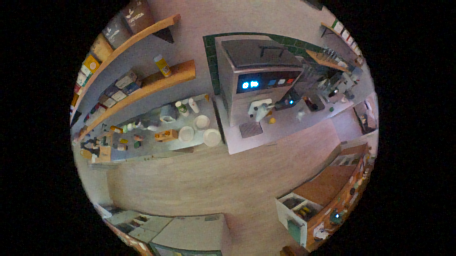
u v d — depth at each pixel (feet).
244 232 3.360
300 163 4.697
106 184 3.603
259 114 1.542
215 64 1.960
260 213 3.809
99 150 2.361
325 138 5.113
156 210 3.804
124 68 1.122
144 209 3.704
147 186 4.405
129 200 3.784
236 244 2.983
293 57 0.891
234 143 2.504
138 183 4.421
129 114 2.450
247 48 0.928
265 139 2.506
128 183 4.325
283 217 3.011
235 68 0.831
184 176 4.759
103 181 3.405
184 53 1.481
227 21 1.068
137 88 1.387
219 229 2.539
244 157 5.084
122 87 1.160
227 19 1.031
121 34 0.407
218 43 1.089
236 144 2.492
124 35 0.451
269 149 5.172
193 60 1.648
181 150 3.557
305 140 5.208
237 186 4.511
